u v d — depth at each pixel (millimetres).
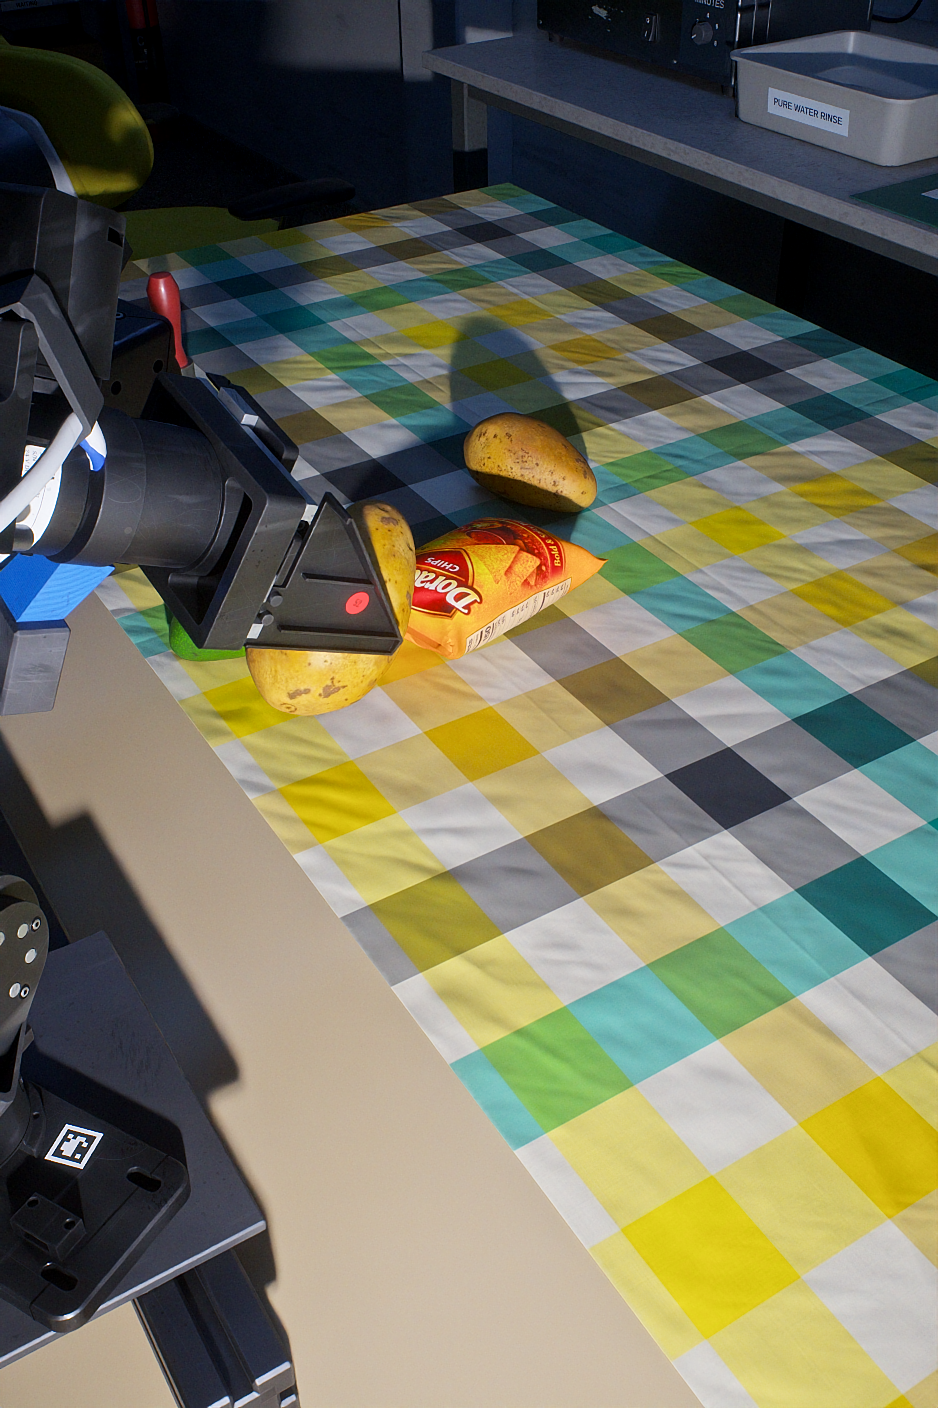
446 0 3035
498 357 1332
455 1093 656
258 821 811
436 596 892
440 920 744
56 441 466
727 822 802
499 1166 624
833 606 978
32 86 1994
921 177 1496
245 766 850
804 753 850
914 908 745
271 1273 585
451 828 802
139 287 1497
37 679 552
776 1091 652
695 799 818
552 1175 619
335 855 786
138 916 752
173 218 2565
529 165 3238
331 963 722
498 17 3077
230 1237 547
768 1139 632
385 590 630
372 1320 568
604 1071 663
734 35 1724
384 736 871
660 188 2877
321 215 4200
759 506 1093
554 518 1084
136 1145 570
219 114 4618
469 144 2058
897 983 703
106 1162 564
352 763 851
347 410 1245
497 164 3263
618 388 1271
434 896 759
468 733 872
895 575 1009
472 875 771
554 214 1663
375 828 803
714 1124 639
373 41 3638
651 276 1494
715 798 818
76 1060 618
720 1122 639
